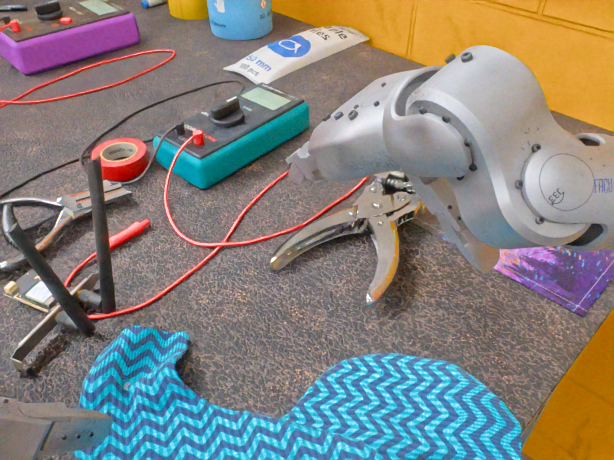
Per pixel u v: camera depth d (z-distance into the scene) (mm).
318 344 436
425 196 329
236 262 509
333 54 874
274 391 404
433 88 241
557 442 1098
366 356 421
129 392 393
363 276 494
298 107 659
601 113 721
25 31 801
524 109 237
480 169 246
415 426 377
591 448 1037
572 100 740
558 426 1073
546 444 1125
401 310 463
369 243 528
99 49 863
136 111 725
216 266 505
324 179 610
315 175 390
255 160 640
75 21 832
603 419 980
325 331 446
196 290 482
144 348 413
